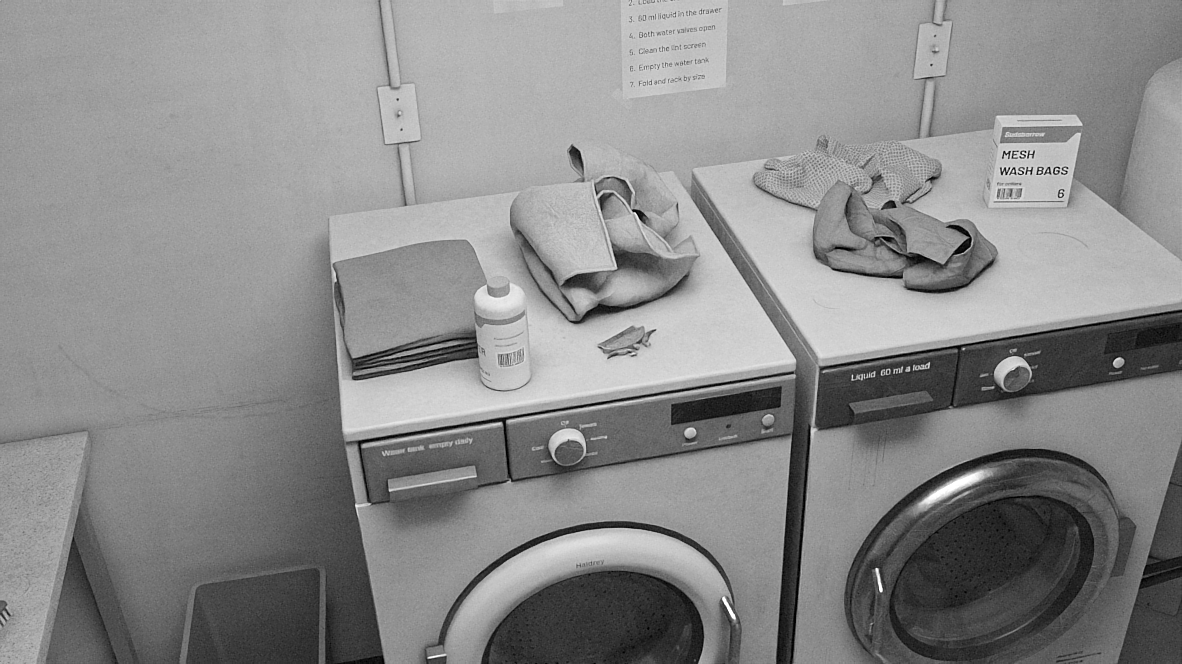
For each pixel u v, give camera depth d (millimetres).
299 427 2599
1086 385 1968
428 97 2270
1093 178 2681
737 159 2474
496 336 1727
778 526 1993
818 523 2008
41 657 1993
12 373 2394
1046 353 1905
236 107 2206
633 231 1872
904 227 1979
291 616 2753
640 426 1815
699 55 2336
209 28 2123
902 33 2400
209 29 2124
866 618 2093
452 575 1903
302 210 2338
